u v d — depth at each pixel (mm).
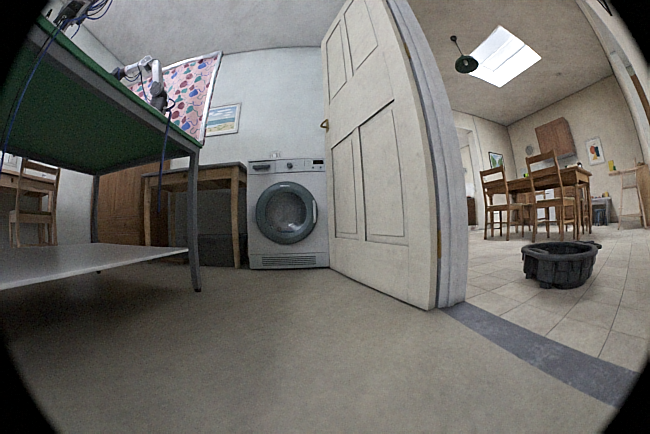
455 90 2993
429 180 653
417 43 689
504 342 331
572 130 1892
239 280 1155
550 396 96
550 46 984
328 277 1239
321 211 1501
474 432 128
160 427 120
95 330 279
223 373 334
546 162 2838
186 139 797
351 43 1064
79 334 209
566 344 184
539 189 1969
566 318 268
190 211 887
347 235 1230
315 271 1410
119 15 596
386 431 190
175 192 1853
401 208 784
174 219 1851
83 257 366
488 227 3663
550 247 681
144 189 1508
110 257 459
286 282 1143
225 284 1053
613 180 1025
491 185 2312
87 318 307
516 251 1271
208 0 1092
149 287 812
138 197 1436
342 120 1222
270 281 1159
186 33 1452
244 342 487
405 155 738
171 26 1232
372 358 418
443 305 646
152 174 1373
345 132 1191
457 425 158
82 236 1184
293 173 1497
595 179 1508
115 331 334
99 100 303
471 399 205
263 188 1467
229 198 2034
